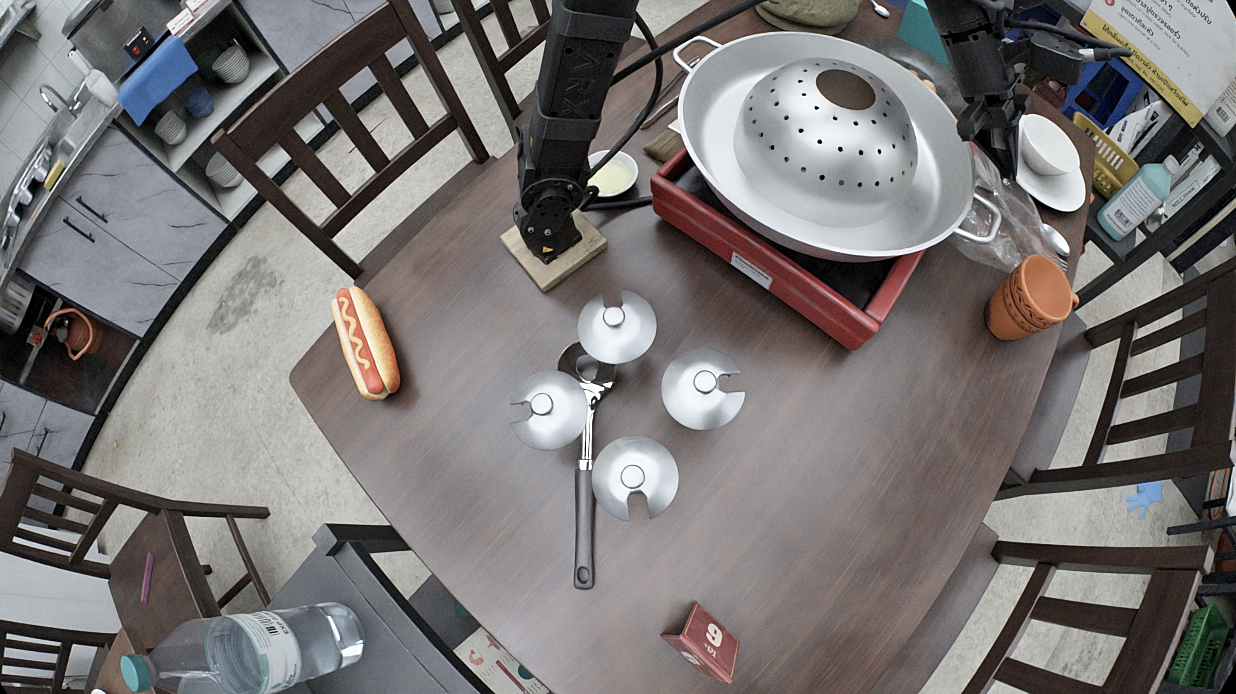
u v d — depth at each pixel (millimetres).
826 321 455
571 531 446
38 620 659
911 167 373
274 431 1327
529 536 448
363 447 497
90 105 1006
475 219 589
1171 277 1150
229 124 1728
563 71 311
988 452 420
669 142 588
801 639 384
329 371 536
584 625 412
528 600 425
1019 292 393
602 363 484
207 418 1373
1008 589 935
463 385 511
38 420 1040
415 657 471
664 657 393
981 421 433
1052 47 225
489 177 613
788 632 388
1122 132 1096
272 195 699
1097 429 559
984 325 470
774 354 487
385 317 553
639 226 559
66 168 814
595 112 353
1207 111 323
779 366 482
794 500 433
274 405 1360
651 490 362
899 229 404
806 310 468
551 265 535
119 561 755
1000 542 621
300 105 647
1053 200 505
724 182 439
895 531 408
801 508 430
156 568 746
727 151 453
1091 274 1214
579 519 434
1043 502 999
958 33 289
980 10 258
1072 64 215
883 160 356
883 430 446
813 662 374
